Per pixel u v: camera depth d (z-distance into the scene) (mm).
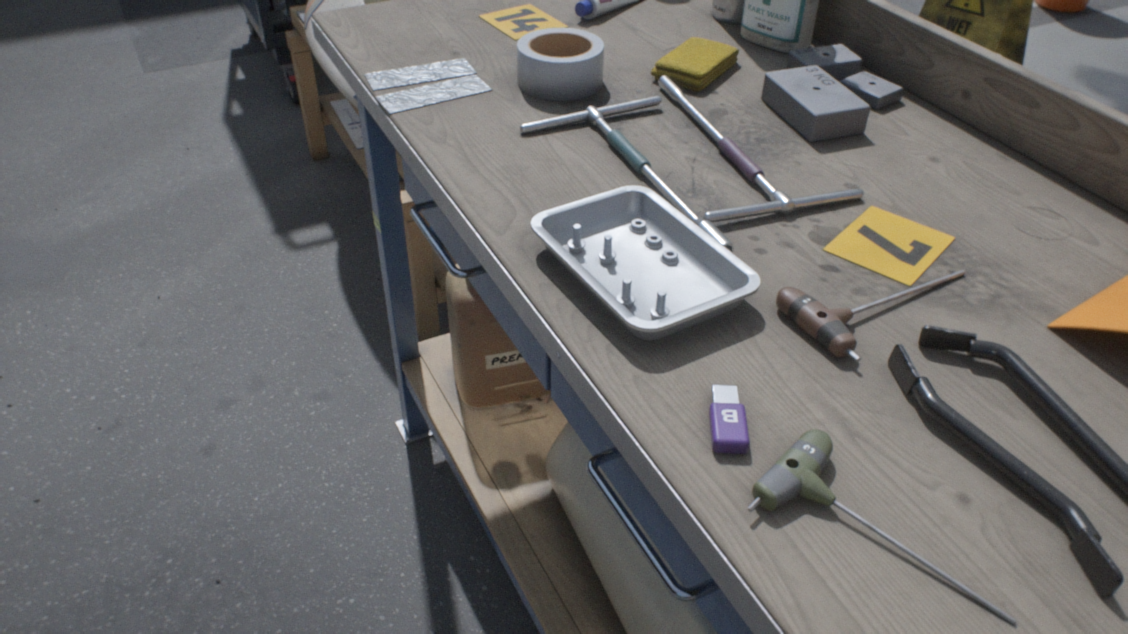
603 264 814
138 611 1473
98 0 3547
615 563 1177
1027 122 964
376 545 1576
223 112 2826
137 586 1509
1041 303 782
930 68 1060
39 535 1587
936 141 1004
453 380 1607
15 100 2878
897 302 781
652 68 1111
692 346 735
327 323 2039
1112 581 548
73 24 3359
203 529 1600
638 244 838
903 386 692
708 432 661
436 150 979
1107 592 551
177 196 2446
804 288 795
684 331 749
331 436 1774
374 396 1861
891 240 852
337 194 2461
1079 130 913
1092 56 3207
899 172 951
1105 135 890
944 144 999
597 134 1010
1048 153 952
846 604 552
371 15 1275
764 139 1003
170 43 3231
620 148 963
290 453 1739
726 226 870
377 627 1454
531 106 1062
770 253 836
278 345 1980
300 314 2063
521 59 1069
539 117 1041
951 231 867
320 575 1528
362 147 2331
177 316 2054
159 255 2236
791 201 877
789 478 603
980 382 705
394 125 1035
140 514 1624
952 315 768
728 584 588
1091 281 807
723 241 817
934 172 952
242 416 1814
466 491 1459
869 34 1130
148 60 3118
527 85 1079
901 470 635
